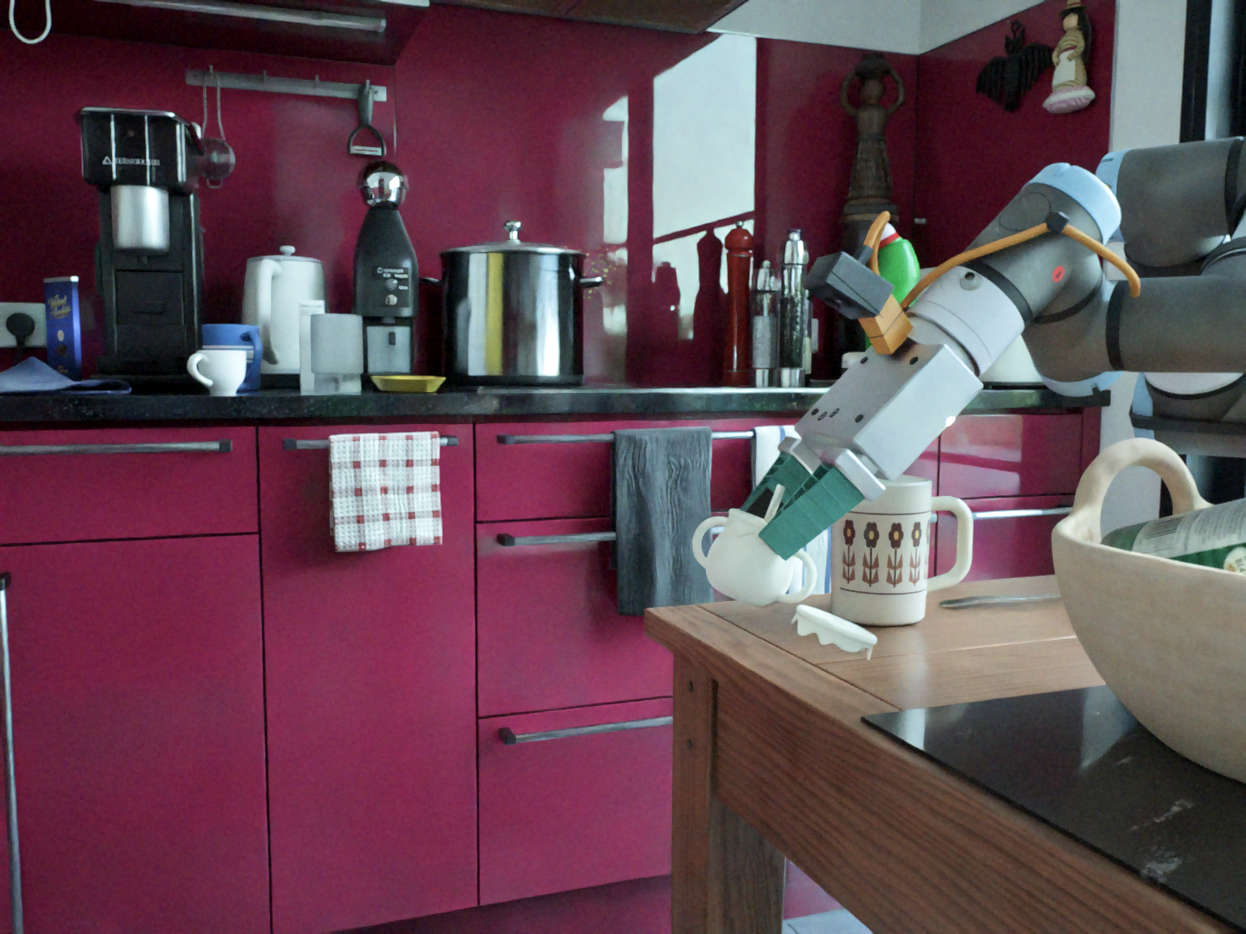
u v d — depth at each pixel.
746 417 1.705
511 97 2.082
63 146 1.826
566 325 1.862
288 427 1.446
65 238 1.840
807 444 0.742
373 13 1.696
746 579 0.672
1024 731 0.568
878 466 0.649
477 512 1.547
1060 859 0.436
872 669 0.691
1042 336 0.738
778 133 2.286
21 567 1.350
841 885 0.643
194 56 1.883
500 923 1.677
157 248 1.657
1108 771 0.513
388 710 1.529
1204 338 0.685
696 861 0.824
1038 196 0.690
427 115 2.030
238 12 1.653
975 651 0.735
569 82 2.119
